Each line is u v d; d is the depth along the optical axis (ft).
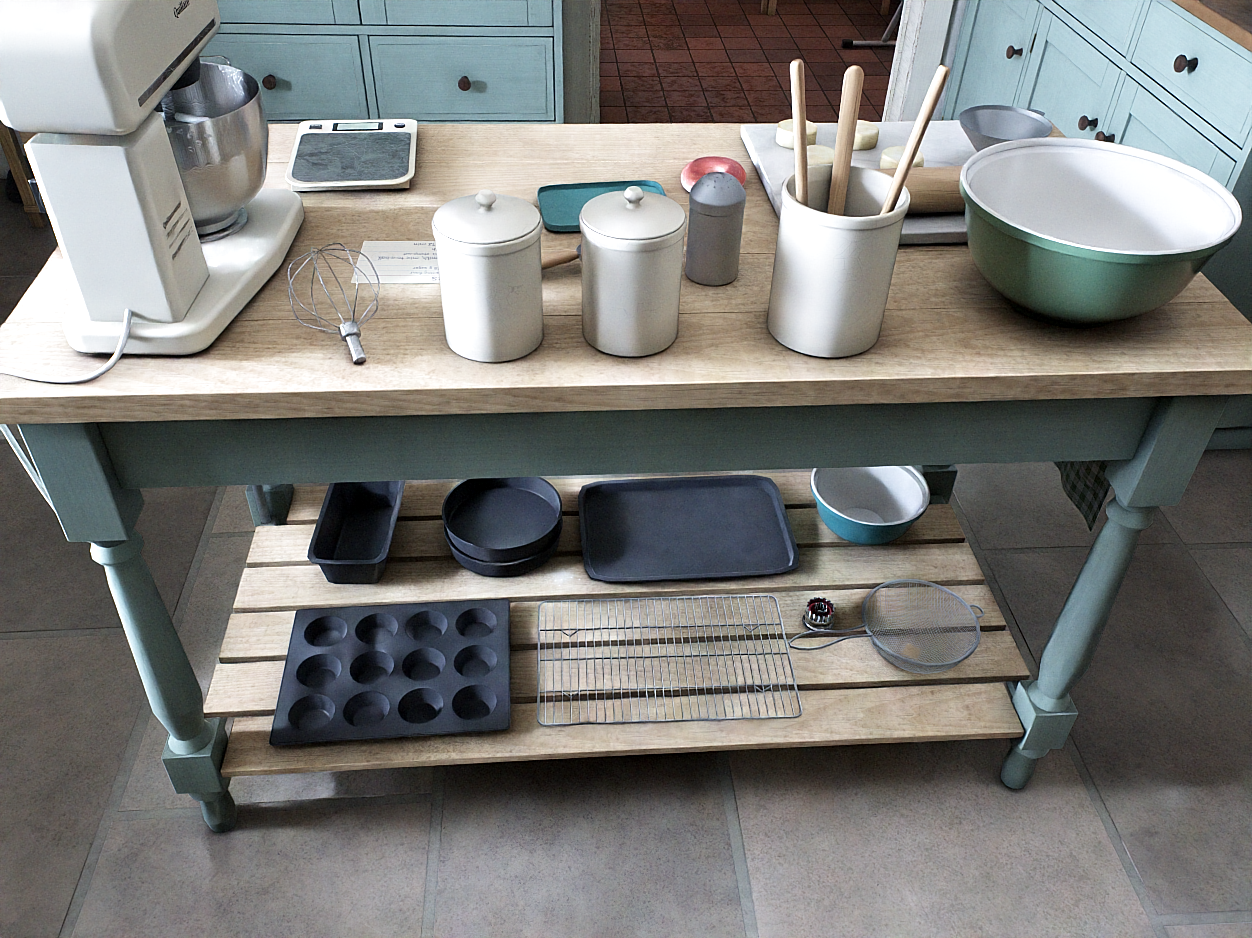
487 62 9.122
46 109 3.185
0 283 9.580
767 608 6.009
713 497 6.731
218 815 5.375
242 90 4.195
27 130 3.248
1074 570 7.128
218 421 3.877
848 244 3.547
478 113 9.398
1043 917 5.253
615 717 5.400
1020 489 7.762
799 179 3.526
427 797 5.668
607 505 6.644
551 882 5.310
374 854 5.404
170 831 5.479
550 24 8.967
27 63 3.092
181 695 4.761
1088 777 5.887
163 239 3.526
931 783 5.817
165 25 3.464
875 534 6.167
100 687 6.172
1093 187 4.330
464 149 5.183
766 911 5.226
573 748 5.249
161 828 5.491
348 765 5.152
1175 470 4.304
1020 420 4.172
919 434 4.178
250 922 5.122
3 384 3.586
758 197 4.864
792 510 6.661
